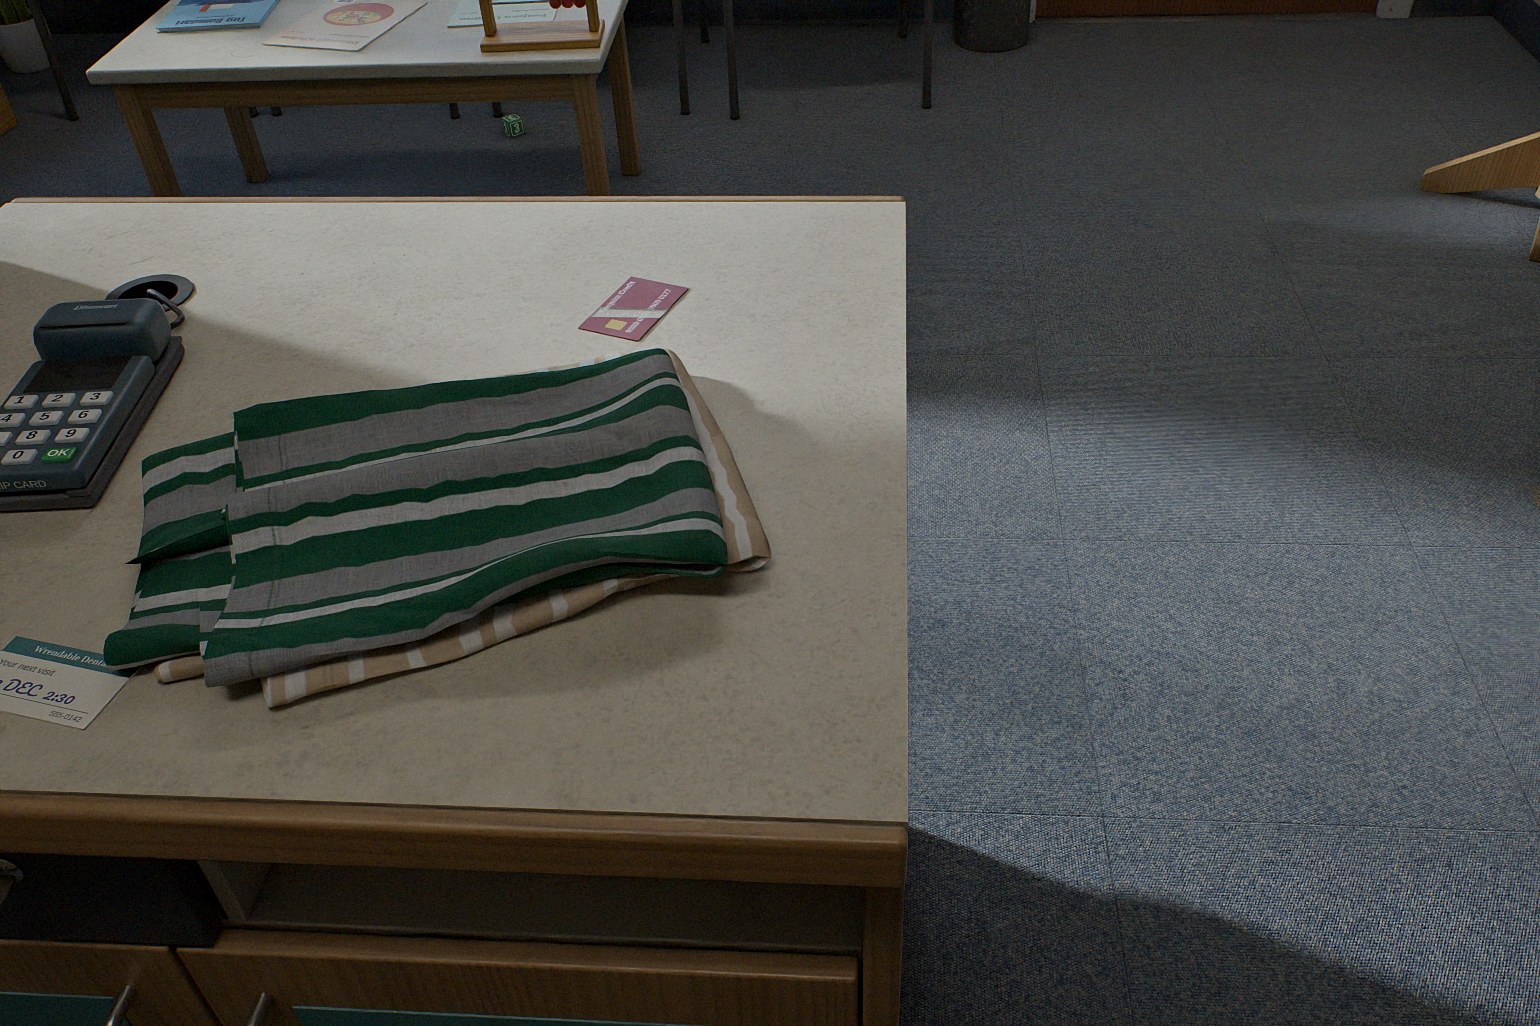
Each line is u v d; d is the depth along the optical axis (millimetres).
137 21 3578
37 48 3508
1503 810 1506
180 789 664
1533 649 1698
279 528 778
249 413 846
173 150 3103
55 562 806
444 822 642
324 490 787
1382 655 1700
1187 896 1433
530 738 682
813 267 1058
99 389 894
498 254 1095
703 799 647
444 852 651
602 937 776
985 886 1453
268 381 956
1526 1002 1324
